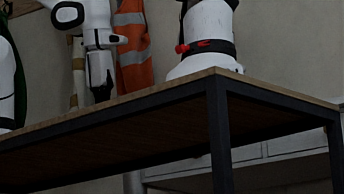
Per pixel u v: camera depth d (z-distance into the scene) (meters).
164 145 1.850
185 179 2.104
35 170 2.071
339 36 2.458
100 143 1.781
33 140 1.612
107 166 2.064
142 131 1.689
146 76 2.653
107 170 2.059
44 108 3.016
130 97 1.435
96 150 1.856
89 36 2.117
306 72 2.484
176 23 2.798
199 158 2.041
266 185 2.333
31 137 1.619
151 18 2.862
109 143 1.787
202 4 1.613
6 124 2.074
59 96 2.992
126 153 1.915
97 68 2.107
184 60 1.557
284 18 2.578
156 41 2.822
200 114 1.576
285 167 2.036
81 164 2.022
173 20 2.808
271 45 2.576
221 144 1.265
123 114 1.440
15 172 2.086
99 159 1.969
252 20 2.639
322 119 1.595
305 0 2.555
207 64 1.500
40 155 1.876
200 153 1.853
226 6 1.628
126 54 2.654
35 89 3.068
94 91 2.152
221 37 1.594
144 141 1.791
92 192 2.788
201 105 1.506
